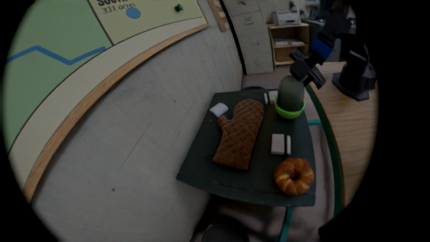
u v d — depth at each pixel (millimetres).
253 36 1224
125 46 207
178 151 367
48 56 76
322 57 135
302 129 240
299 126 253
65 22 85
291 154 215
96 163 157
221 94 583
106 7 147
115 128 205
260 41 1223
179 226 326
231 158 287
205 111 533
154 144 289
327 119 176
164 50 329
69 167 108
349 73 121
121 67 198
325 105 200
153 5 259
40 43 56
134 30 221
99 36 153
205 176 303
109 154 185
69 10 82
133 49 226
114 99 206
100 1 130
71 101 121
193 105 452
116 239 117
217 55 720
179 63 389
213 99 582
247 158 265
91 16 126
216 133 415
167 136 331
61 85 104
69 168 107
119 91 216
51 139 81
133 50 226
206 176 301
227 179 266
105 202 145
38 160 53
